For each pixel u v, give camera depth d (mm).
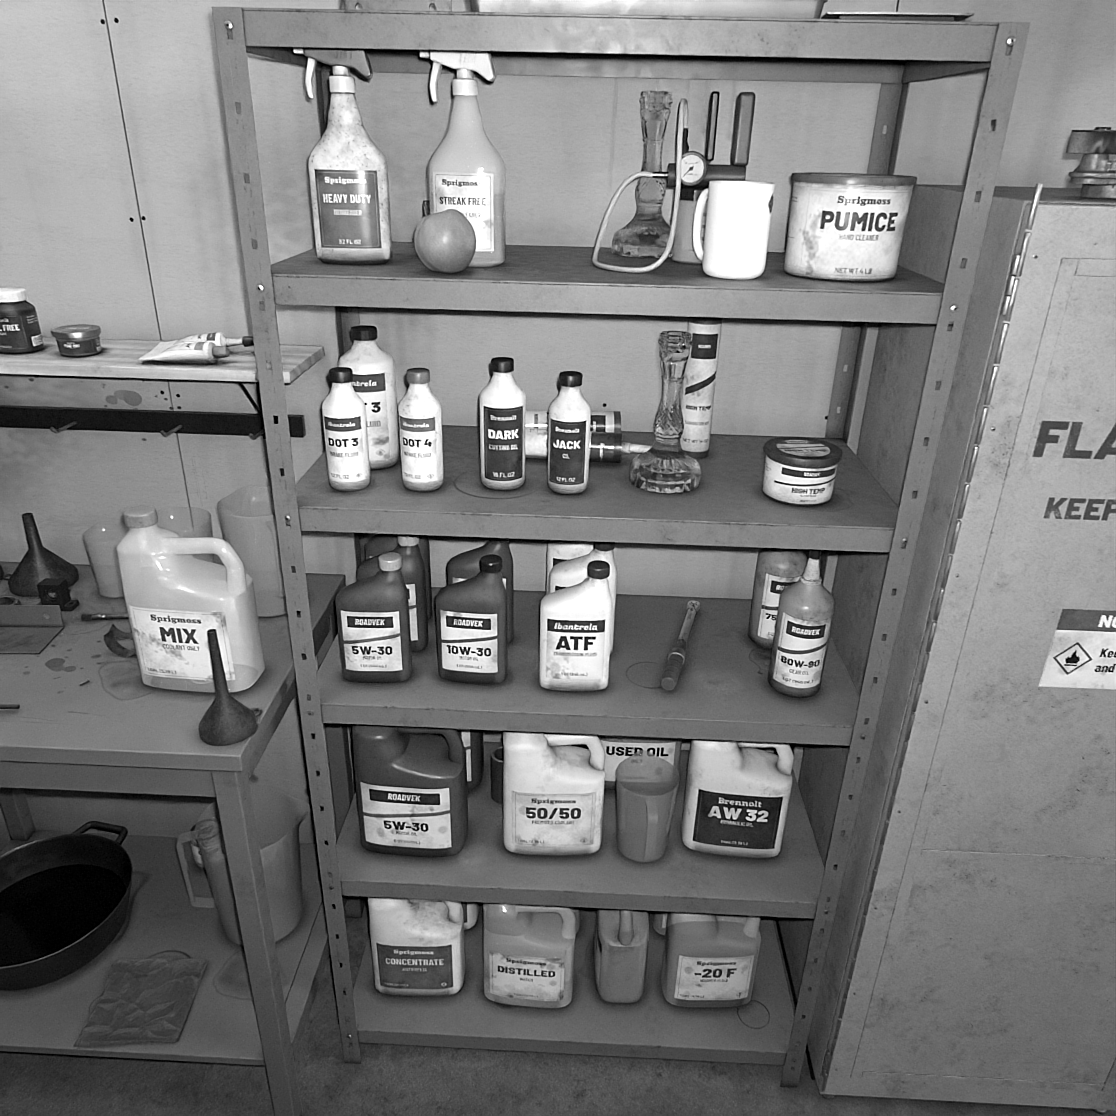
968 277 1079
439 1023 1751
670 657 1497
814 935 1568
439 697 1421
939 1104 1725
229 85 1023
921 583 1283
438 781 1531
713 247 1149
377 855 1618
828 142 1401
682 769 1858
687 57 1351
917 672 1287
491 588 1382
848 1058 1646
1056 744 1322
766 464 1313
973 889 1453
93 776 1304
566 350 1561
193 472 1692
